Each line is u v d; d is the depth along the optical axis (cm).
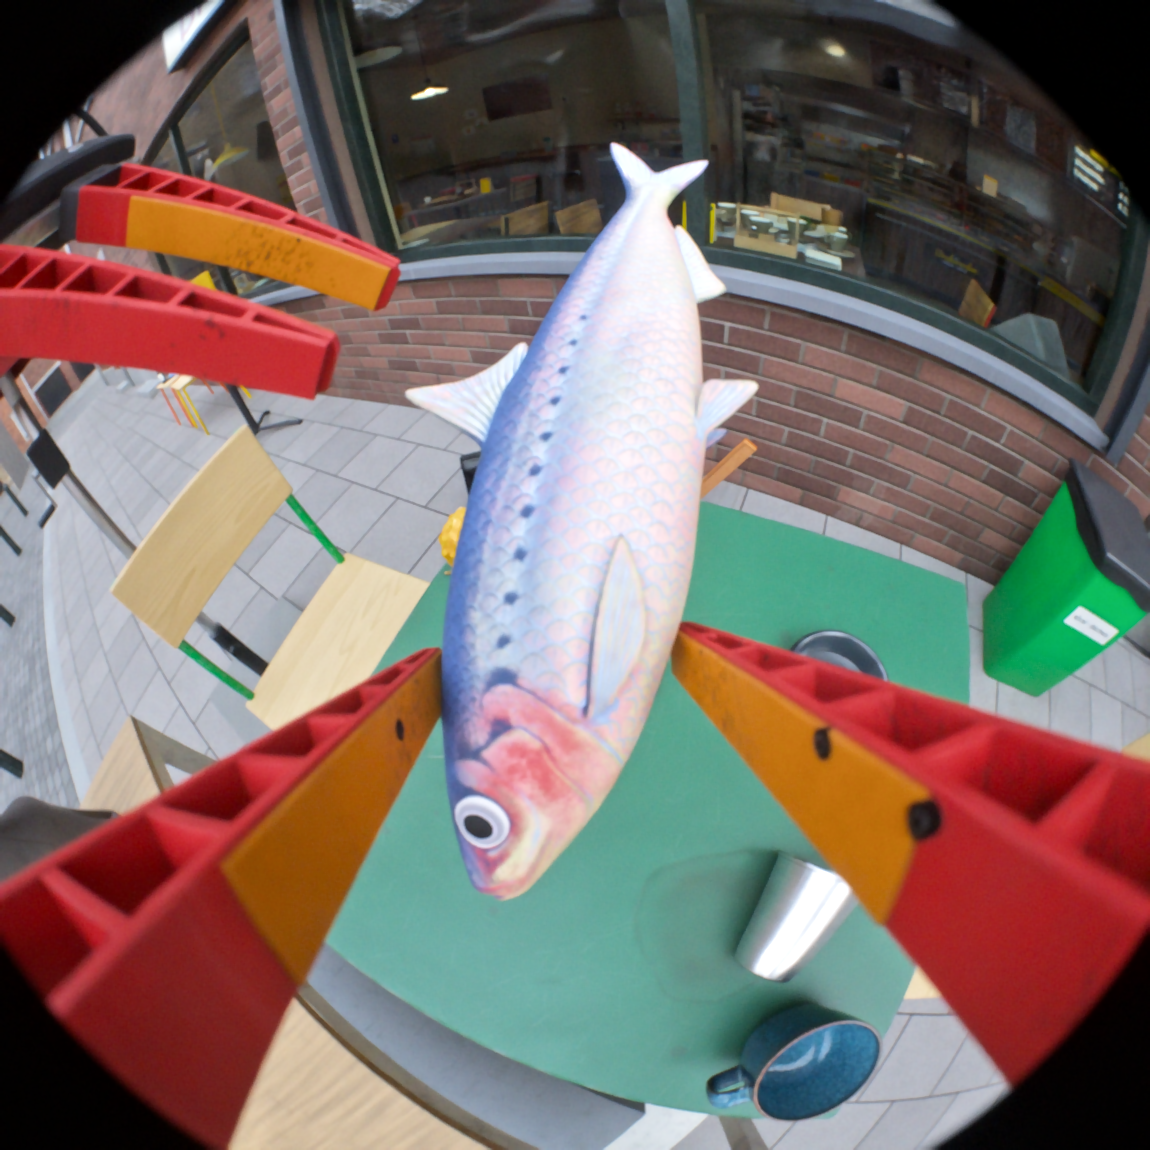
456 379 180.5
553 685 8.1
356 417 215.6
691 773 34.4
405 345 176.5
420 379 190.8
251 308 5.4
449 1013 23.5
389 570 87.0
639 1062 19.8
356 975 57.7
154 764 45.3
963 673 34.2
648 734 36.9
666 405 8.9
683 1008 22.5
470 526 9.5
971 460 92.9
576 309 10.0
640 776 34.8
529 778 8.0
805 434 123.3
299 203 124.9
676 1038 20.8
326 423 218.6
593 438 8.7
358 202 122.7
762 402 123.3
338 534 164.0
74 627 161.8
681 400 9.0
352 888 30.4
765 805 31.7
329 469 191.2
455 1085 42.5
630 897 29.0
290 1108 14.9
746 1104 14.9
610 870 30.5
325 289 8.0
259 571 159.1
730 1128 27.7
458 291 141.3
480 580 8.9
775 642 40.1
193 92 62.2
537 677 8.1
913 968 19.3
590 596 8.2
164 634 54.6
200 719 121.4
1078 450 63.2
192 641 142.5
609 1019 22.7
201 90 65.0
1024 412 71.1
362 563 89.1
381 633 78.5
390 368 193.7
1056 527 70.2
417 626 45.9
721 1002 22.3
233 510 64.7
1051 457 72.0
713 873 29.2
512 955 26.8
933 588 40.4
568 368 9.5
